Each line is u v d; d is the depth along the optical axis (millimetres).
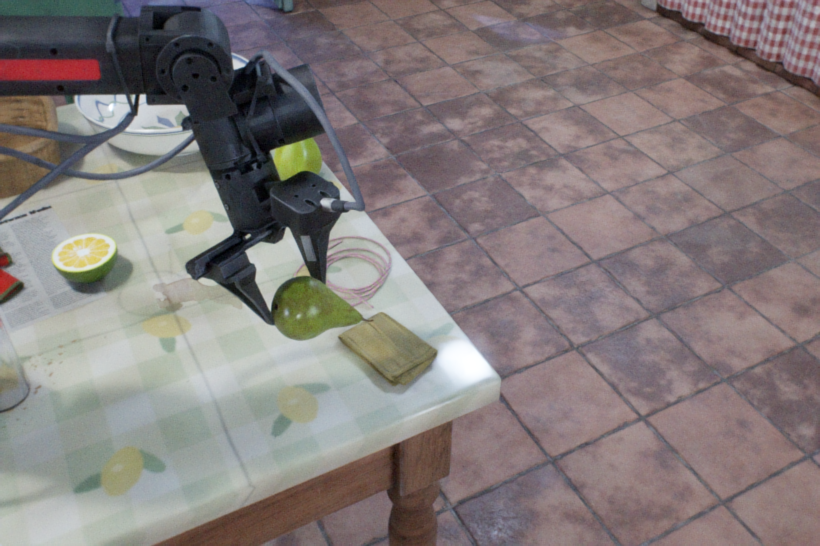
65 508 744
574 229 2361
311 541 1577
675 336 2027
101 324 932
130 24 636
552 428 1796
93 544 717
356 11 3586
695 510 1637
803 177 2581
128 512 742
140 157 1208
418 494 1002
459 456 1735
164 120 1277
